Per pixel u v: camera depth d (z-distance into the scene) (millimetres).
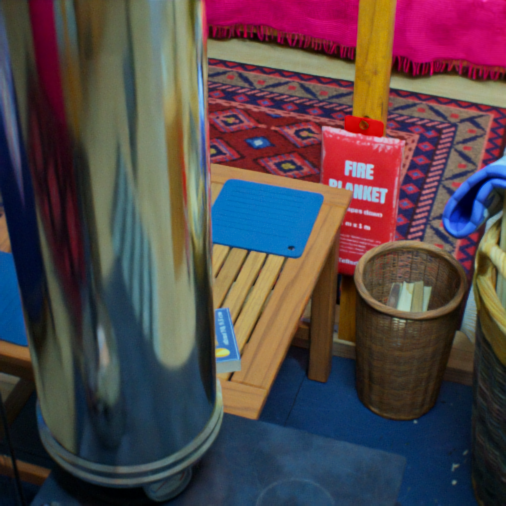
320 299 1974
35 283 974
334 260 1914
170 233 940
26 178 895
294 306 1633
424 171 2685
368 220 1964
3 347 1564
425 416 2030
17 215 937
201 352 1064
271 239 1756
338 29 3030
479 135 2812
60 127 847
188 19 844
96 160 865
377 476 1204
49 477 1204
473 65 3005
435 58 2955
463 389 2084
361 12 1765
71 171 872
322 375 2089
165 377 1035
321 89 3000
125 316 970
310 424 2017
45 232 922
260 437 1252
